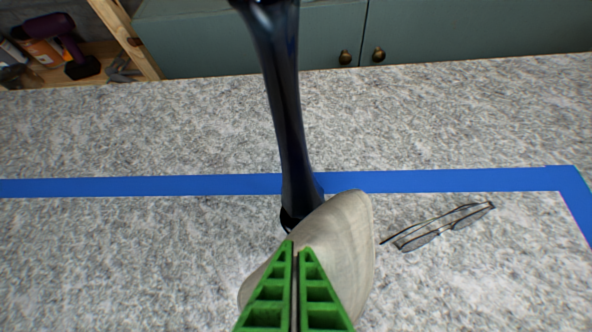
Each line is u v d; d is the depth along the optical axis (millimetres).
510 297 263
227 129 425
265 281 100
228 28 582
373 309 270
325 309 88
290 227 318
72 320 297
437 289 273
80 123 472
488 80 418
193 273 310
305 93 448
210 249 323
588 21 542
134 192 380
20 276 332
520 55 618
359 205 190
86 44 1090
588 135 347
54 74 999
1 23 1041
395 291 277
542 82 403
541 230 292
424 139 373
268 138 405
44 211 380
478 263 282
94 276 321
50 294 316
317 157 377
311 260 115
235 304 287
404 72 448
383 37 589
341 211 174
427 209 319
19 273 334
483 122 377
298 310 88
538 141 351
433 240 299
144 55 701
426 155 359
